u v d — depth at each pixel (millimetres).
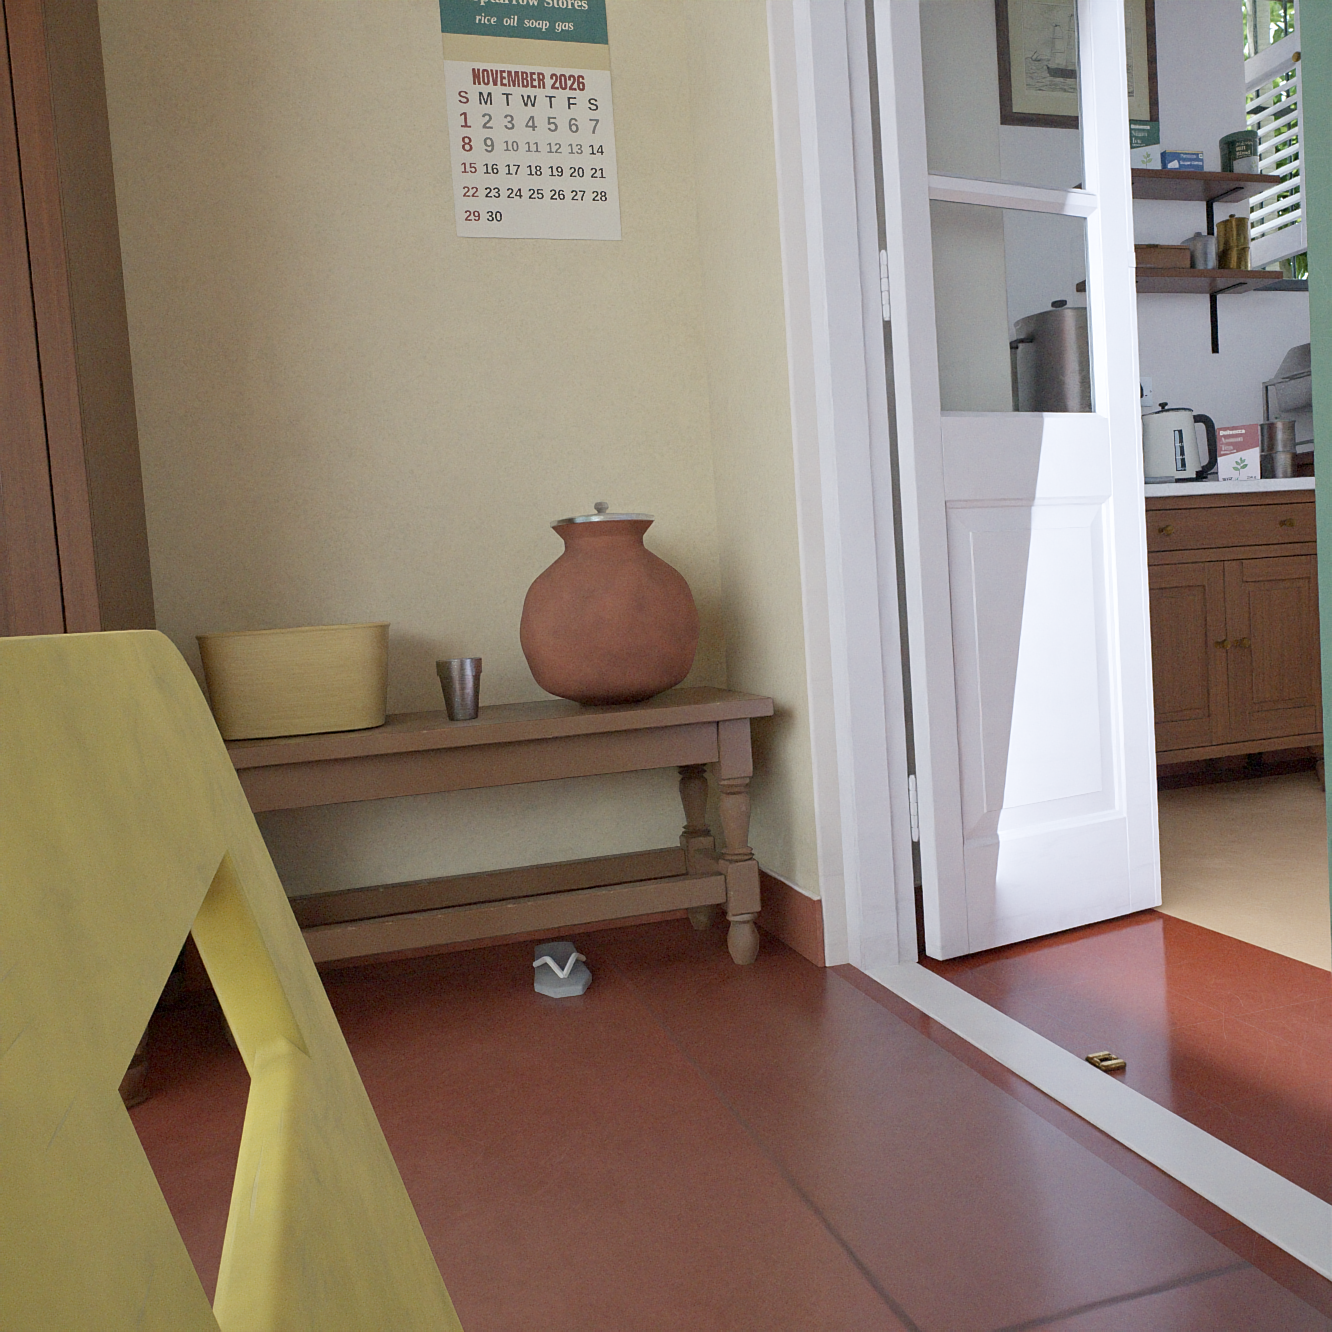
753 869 1893
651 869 2091
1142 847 2018
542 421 2108
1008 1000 1670
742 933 1899
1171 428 3063
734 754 1876
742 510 2070
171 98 1912
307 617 2004
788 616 1903
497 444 2086
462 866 2097
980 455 1837
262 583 1981
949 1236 1081
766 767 2059
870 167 1786
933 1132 1287
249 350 1961
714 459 2192
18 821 94
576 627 1809
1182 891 2163
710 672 2218
